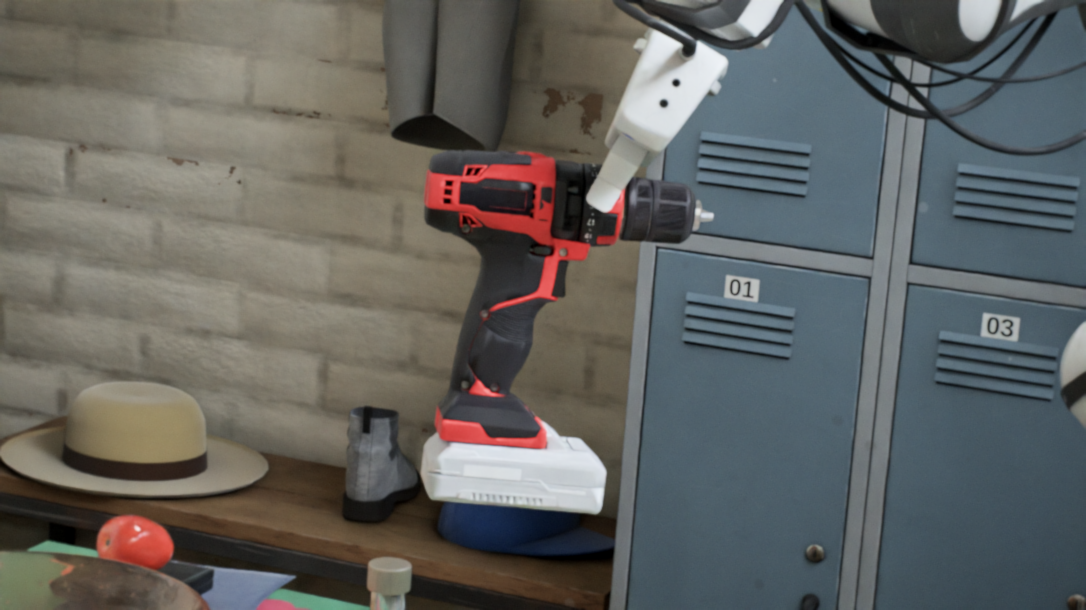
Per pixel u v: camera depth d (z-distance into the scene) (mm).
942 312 2747
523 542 3191
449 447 1585
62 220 3671
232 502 3326
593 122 3327
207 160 3567
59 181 3664
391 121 3264
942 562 2794
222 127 3543
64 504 3346
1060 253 2687
